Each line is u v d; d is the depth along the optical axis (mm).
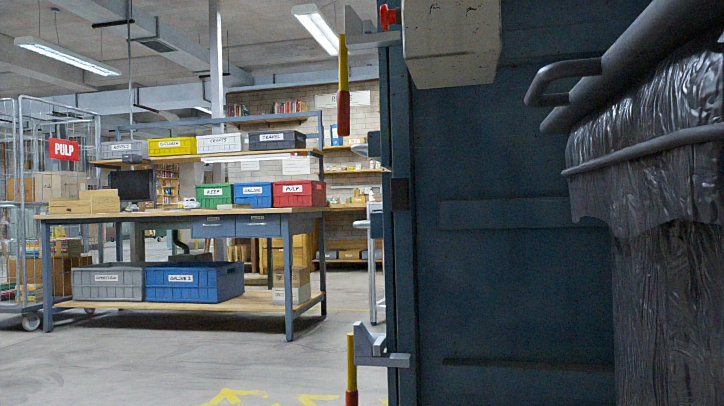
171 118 10188
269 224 3044
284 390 2204
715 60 206
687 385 309
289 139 3538
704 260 282
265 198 3473
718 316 277
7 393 2266
